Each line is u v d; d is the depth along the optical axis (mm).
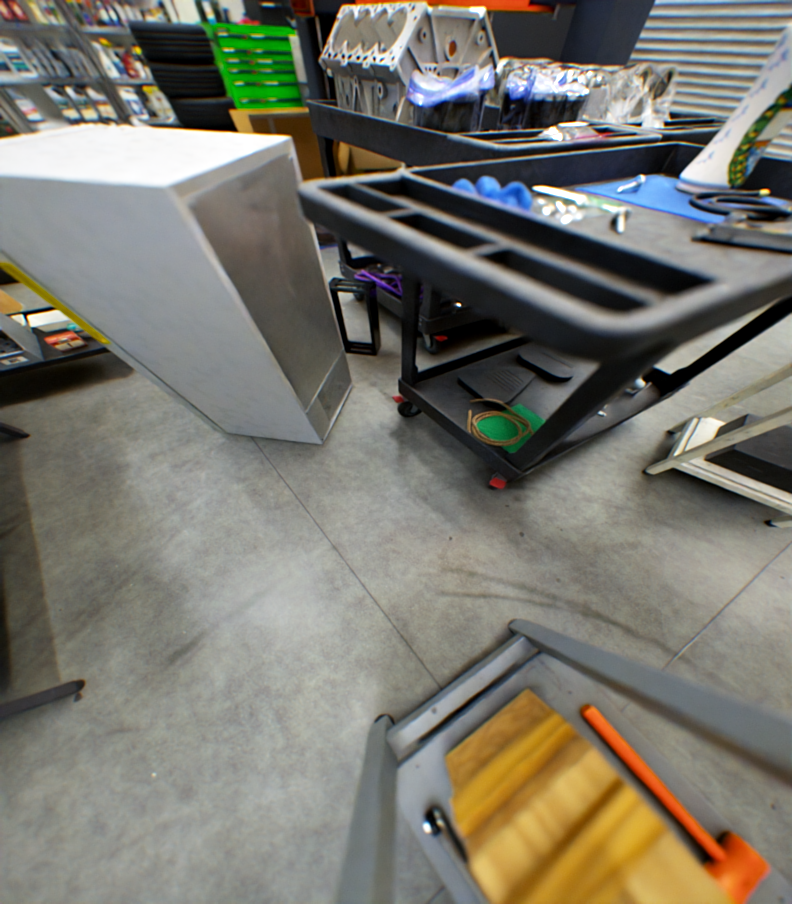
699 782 639
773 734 238
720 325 364
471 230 353
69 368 1364
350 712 690
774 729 241
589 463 1127
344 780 627
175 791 611
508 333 1628
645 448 1177
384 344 1538
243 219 508
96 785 613
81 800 601
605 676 408
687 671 754
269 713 686
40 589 824
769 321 814
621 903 318
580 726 574
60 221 434
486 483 1063
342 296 1816
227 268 498
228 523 950
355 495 1021
